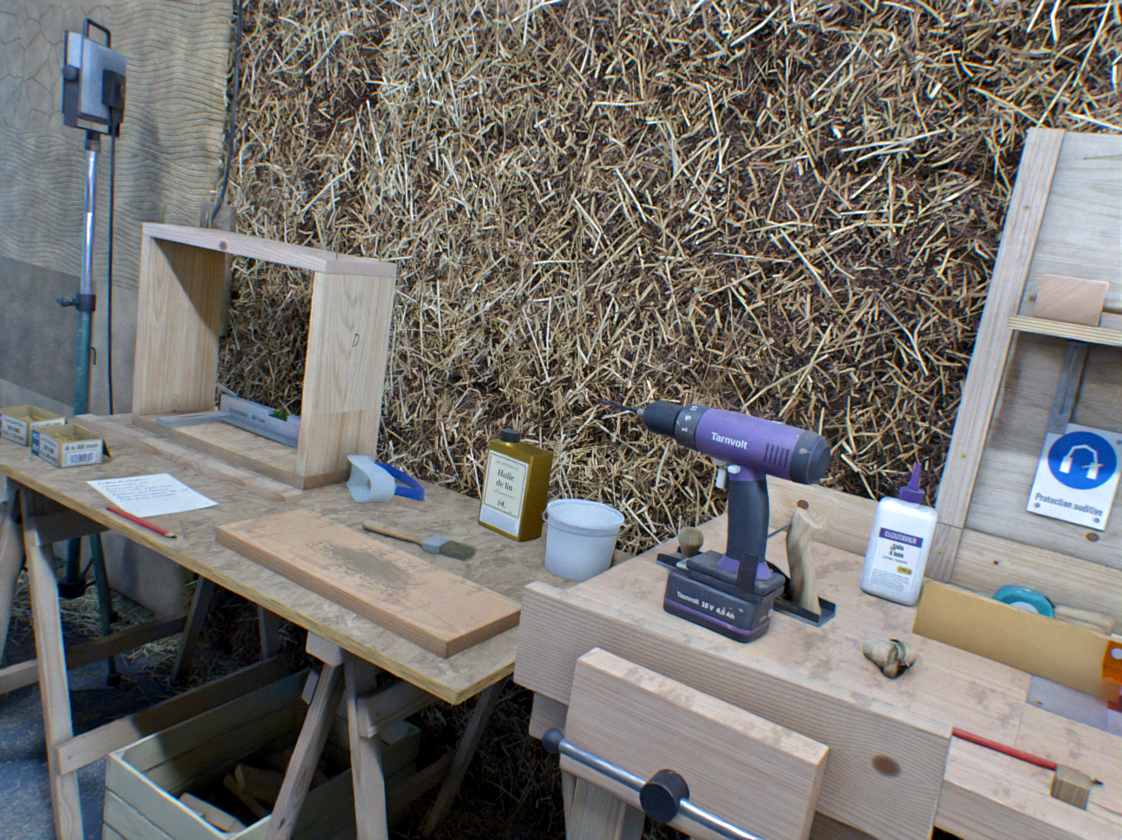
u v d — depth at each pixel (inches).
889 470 56.07
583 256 68.77
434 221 76.00
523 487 63.90
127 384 99.88
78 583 92.91
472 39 72.95
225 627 97.53
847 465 59.16
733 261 60.52
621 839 41.44
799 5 58.77
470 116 74.00
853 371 57.87
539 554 62.83
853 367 58.12
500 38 70.73
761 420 40.56
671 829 68.81
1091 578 49.89
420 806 78.83
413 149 78.01
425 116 75.69
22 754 78.38
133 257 97.39
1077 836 29.96
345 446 71.45
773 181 59.61
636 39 63.82
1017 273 50.25
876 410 57.85
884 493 58.54
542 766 74.08
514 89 70.45
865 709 32.25
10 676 76.10
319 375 67.19
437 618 47.93
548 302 70.06
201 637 98.16
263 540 54.95
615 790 36.37
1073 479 50.20
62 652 68.15
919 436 56.35
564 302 69.95
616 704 35.98
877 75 55.42
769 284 60.00
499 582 56.79
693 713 34.14
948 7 54.48
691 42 61.81
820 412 59.42
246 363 91.05
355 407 71.38
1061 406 49.52
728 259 62.26
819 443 38.80
